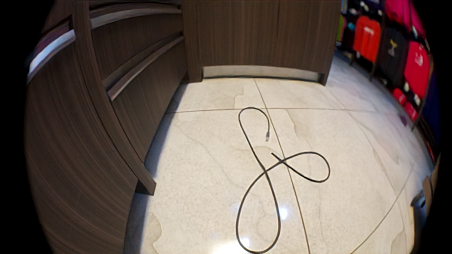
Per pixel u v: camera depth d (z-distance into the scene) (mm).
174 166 398
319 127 529
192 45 666
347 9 1632
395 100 859
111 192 159
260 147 457
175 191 340
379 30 848
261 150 448
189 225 279
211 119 559
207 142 472
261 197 335
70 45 53
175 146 456
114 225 142
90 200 102
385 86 1065
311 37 643
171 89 503
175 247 234
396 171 281
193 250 236
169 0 368
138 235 232
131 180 231
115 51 169
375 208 226
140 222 259
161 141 470
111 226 133
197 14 562
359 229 206
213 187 357
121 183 195
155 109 373
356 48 1536
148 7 265
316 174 371
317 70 781
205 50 693
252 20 602
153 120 360
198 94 706
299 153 426
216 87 760
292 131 511
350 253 169
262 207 315
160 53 371
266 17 590
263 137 490
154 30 314
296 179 366
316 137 487
